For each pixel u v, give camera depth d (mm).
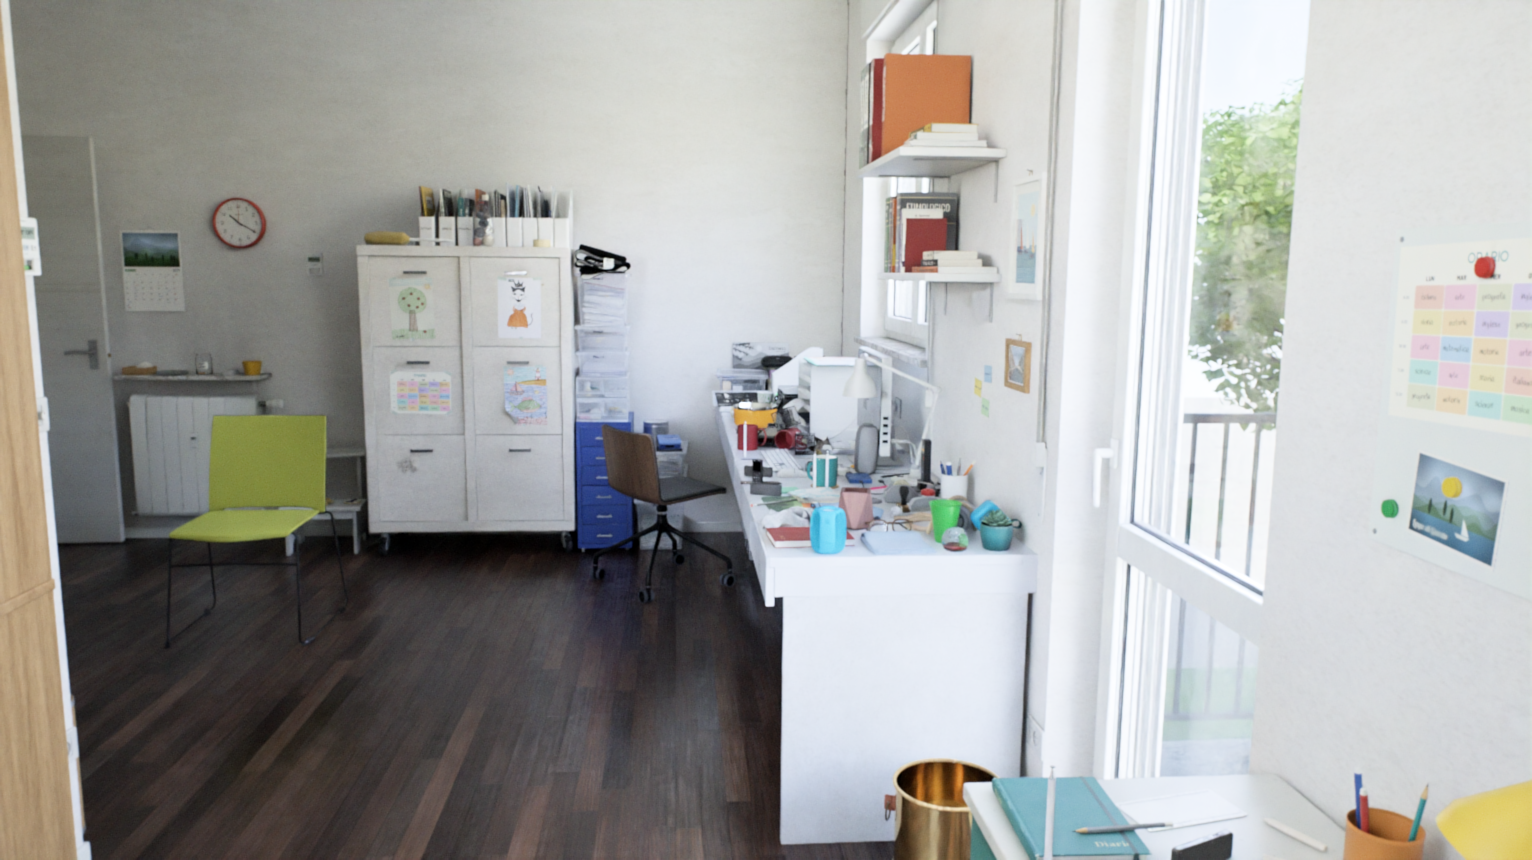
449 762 3242
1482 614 1229
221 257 5721
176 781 3106
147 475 5739
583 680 3900
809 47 5810
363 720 3537
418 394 5435
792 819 2786
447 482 5512
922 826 2487
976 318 3289
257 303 5770
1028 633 2813
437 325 5394
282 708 3628
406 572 5268
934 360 3824
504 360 5446
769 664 4076
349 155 5699
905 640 2740
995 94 3088
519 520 5574
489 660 4091
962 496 3018
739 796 3048
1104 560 2635
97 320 5592
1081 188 2498
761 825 2890
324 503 4559
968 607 2740
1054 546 2619
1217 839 1371
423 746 3349
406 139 5711
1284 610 1629
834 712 2752
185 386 5802
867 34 5102
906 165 3239
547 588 5024
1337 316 1497
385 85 5663
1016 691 2784
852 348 5591
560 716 3584
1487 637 1222
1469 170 1247
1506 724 1194
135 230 5657
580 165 5802
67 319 5574
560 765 3229
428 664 4044
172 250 5686
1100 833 1411
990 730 2794
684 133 5822
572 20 5691
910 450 4005
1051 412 2636
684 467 5929
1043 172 2654
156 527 5898
